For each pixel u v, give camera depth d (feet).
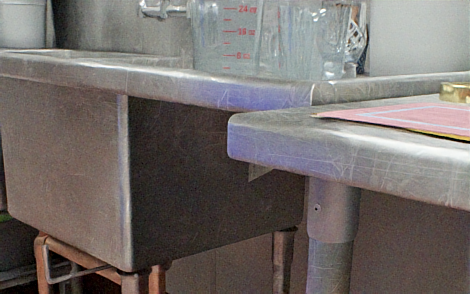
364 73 3.834
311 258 1.933
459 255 4.136
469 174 1.318
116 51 6.155
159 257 3.658
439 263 4.254
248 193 4.048
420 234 4.317
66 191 3.847
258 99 2.303
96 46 6.389
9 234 6.584
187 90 2.580
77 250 5.429
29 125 4.032
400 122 1.615
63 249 5.544
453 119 1.695
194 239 3.815
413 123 1.602
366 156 1.495
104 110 3.372
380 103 2.176
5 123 4.281
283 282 4.589
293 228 4.590
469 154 1.324
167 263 4.572
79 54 6.263
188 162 3.642
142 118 3.352
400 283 4.512
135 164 3.390
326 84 2.164
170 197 3.610
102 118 3.401
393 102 2.216
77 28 6.579
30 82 3.912
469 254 4.084
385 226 4.511
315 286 1.937
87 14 6.395
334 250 1.883
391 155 1.445
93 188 3.610
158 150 3.474
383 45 3.330
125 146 3.332
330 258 1.892
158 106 3.406
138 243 3.528
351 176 1.538
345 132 1.550
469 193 1.326
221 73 2.477
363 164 1.506
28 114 4.013
